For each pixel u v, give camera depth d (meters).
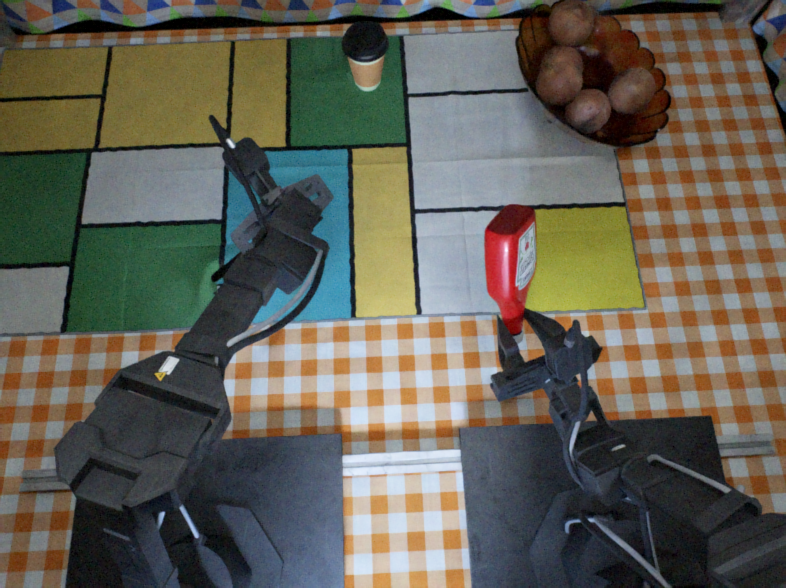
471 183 0.956
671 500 0.474
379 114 0.999
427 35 1.055
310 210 0.632
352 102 1.007
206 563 0.662
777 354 0.866
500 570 0.735
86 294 0.890
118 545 0.453
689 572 0.567
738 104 1.011
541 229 0.930
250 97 1.009
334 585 0.729
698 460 0.781
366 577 0.764
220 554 0.674
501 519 0.755
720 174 0.966
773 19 1.023
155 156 0.970
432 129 0.990
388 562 0.770
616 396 0.844
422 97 1.011
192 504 0.751
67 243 0.917
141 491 0.384
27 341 0.866
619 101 0.886
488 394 0.844
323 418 0.831
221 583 0.656
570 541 0.725
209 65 1.031
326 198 0.760
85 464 0.396
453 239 0.923
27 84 1.015
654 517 0.749
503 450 0.784
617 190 0.954
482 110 1.003
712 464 0.779
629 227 0.932
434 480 0.805
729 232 0.931
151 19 1.051
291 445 0.784
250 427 0.827
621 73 0.892
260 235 0.598
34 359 0.857
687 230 0.932
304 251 0.600
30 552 0.772
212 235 0.923
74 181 0.953
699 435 0.791
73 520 0.752
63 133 0.983
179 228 0.927
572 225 0.932
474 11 1.057
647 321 0.882
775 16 1.017
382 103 1.006
